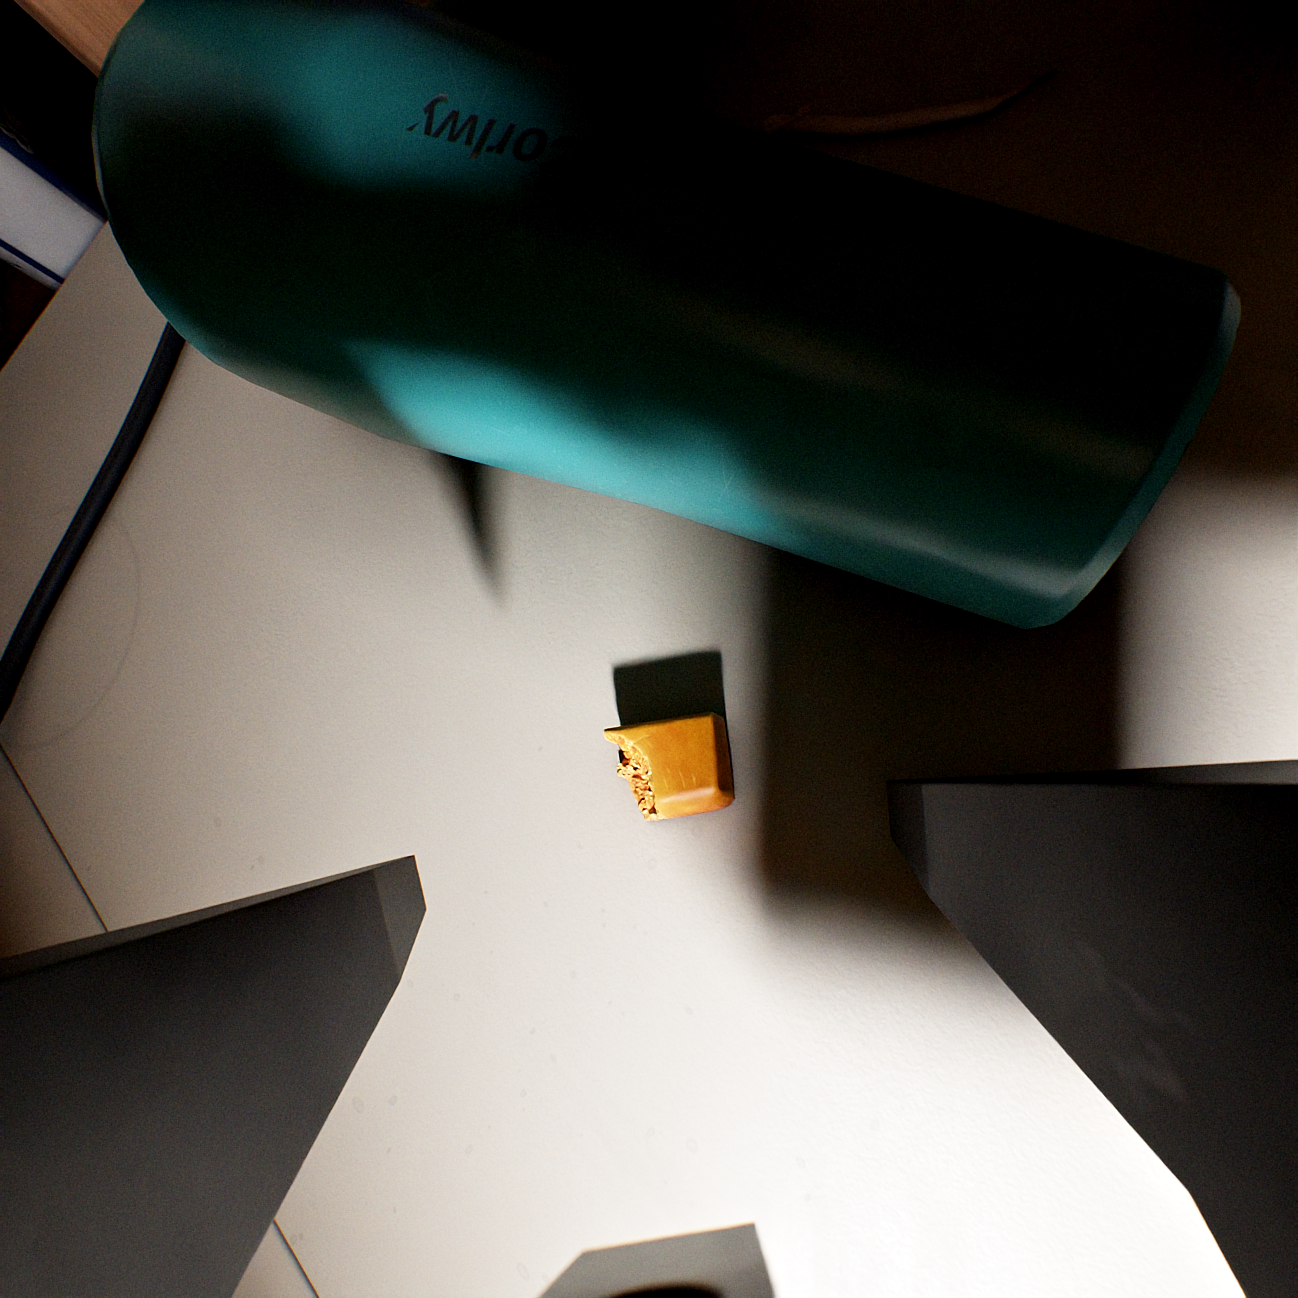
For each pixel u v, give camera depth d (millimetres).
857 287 92
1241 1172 56
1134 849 61
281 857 180
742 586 155
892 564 110
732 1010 138
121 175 124
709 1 191
